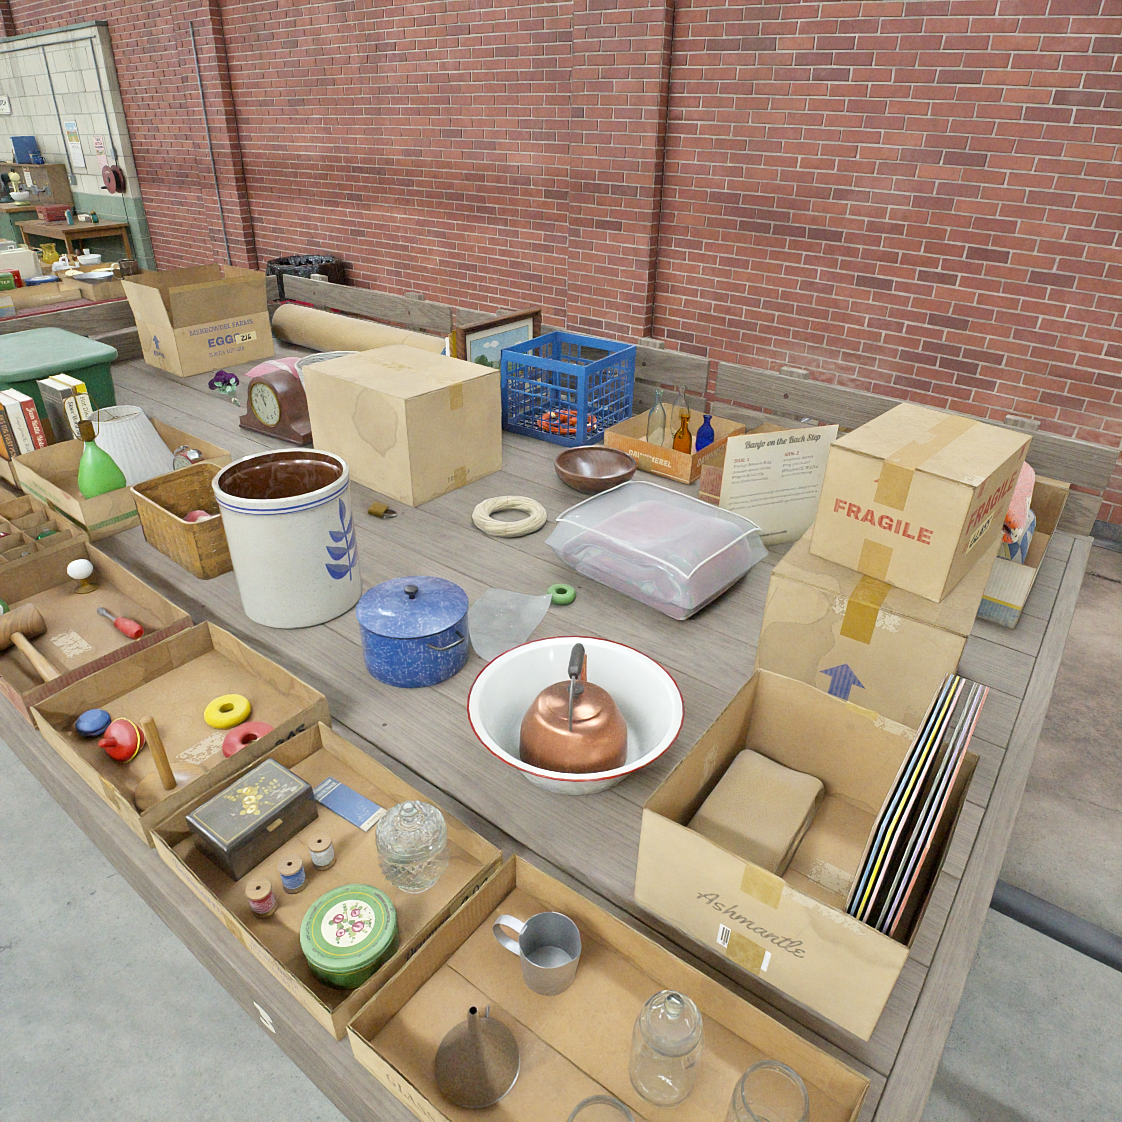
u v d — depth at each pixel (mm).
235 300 3130
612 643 1396
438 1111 763
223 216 6920
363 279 6245
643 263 4545
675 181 4323
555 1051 867
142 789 1174
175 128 7014
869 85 3551
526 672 1373
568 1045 873
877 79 3517
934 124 3452
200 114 6545
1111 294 3298
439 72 4996
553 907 1023
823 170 3831
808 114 3761
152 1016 1643
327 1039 877
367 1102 819
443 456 2114
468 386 2099
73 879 1939
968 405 3855
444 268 5665
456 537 1954
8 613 1485
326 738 1262
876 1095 836
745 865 885
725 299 4429
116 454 2066
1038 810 2226
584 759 1188
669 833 947
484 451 2242
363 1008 846
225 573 1774
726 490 1820
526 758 1236
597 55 4194
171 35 6522
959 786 1071
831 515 1237
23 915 1840
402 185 5584
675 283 4585
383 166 5630
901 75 3451
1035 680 1497
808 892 1060
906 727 1092
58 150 8369
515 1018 902
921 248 3702
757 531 1918
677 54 4026
